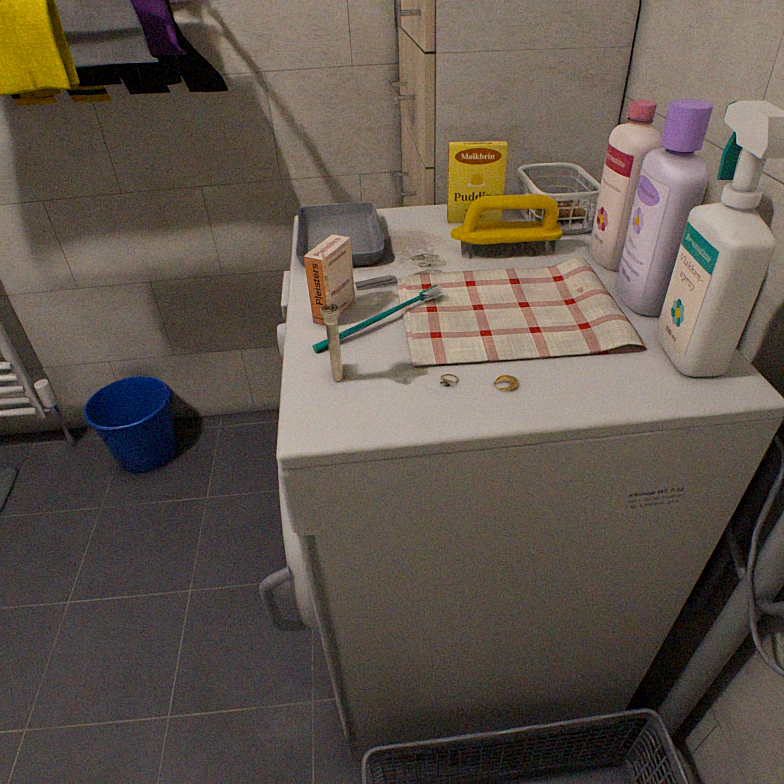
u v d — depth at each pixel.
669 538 0.716
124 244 1.506
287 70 1.293
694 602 0.887
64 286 1.560
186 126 1.343
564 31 0.934
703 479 0.648
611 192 0.763
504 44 0.938
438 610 0.761
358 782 1.067
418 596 0.734
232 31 1.232
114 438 1.588
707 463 0.630
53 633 1.315
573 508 0.653
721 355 0.601
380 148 1.427
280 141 1.390
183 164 1.397
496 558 0.699
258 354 1.773
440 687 0.912
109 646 1.289
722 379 0.620
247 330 1.715
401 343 0.691
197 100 1.311
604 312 0.699
